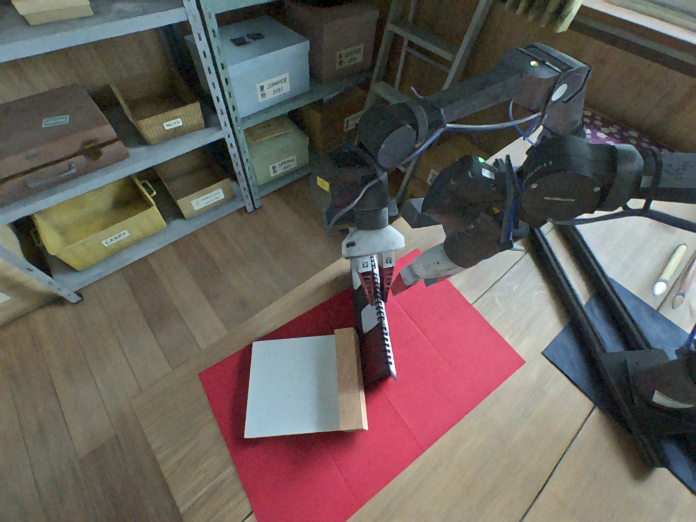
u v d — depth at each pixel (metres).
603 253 0.702
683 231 0.752
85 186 1.048
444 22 1.285
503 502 0.443
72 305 1.325
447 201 0.315
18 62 1.037
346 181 0.401
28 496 0.973
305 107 1.635
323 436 0.477
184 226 1.461
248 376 0.519
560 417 0.509
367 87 1.811
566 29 0.969
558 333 0.590
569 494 0.452
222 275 1.440
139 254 1.374
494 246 0.338
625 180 0.243
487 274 0.656
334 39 1.336
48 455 1.034
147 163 1.131
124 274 1.418
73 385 1.154
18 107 1.030
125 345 1.243
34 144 0.934
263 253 1.519
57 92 1.087
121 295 1.361
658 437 0.497
